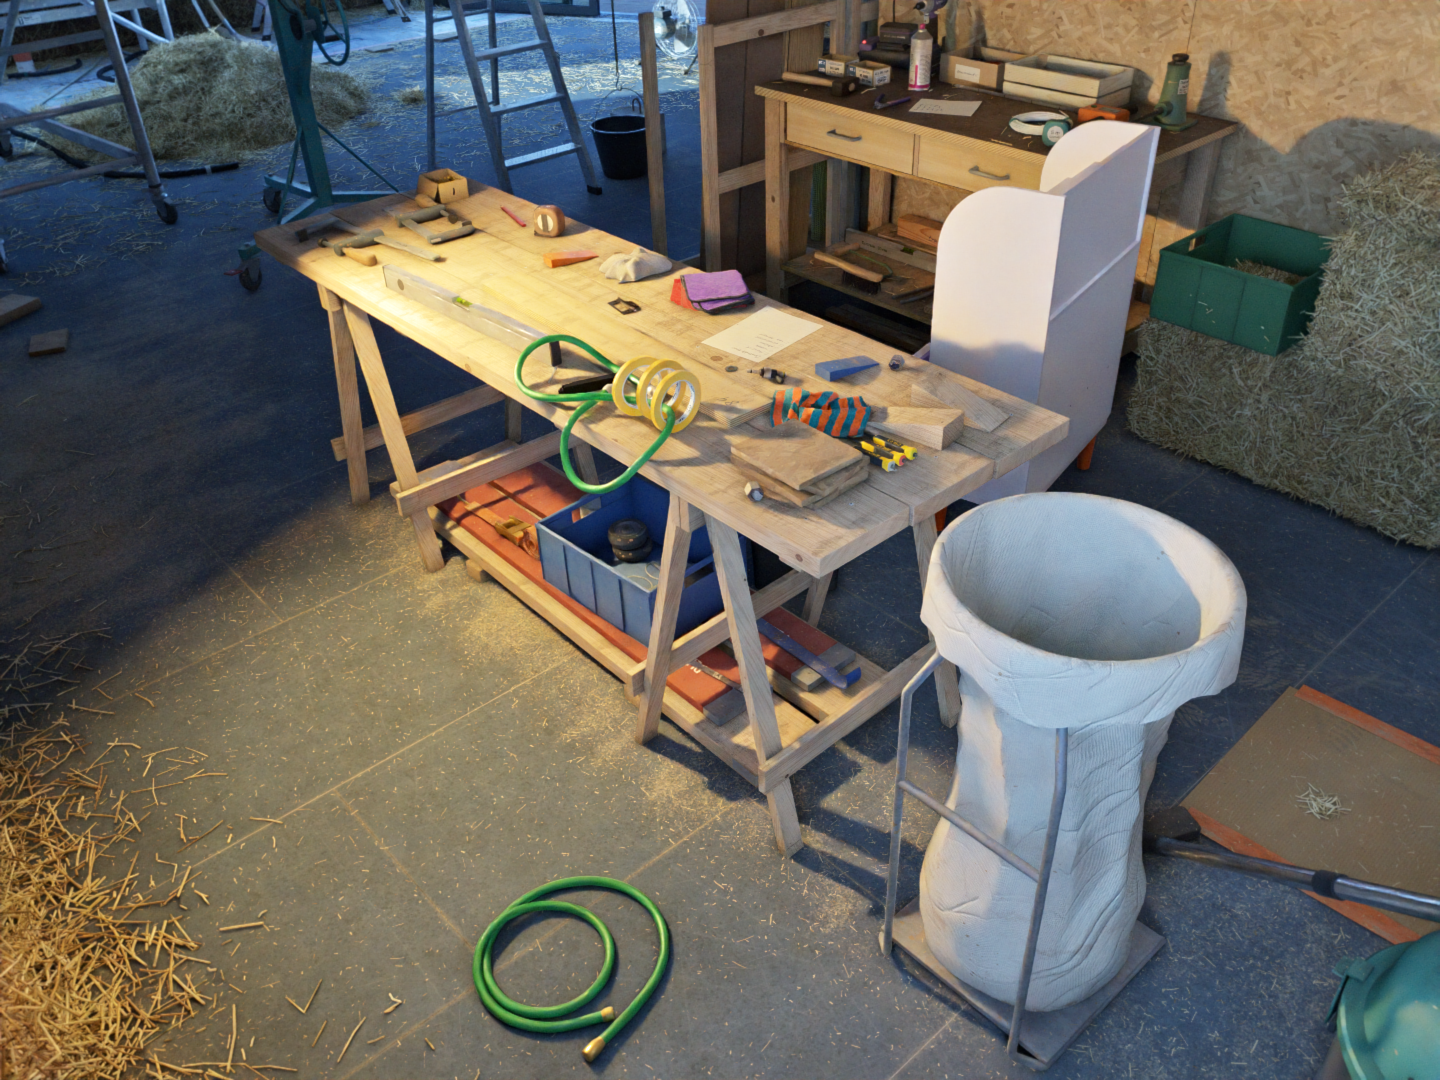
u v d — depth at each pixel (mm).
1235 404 3256
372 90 7249
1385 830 2268
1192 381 3326
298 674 2744
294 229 2969
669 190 5532
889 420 2036
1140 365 3412
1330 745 2458
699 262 4585
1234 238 3477
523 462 3146
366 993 2042
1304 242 3329
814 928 2125
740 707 2467
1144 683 1471
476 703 2644
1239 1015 1959
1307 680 2627
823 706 2490
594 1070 1912
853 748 2494
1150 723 1619
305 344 4241
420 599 2968
